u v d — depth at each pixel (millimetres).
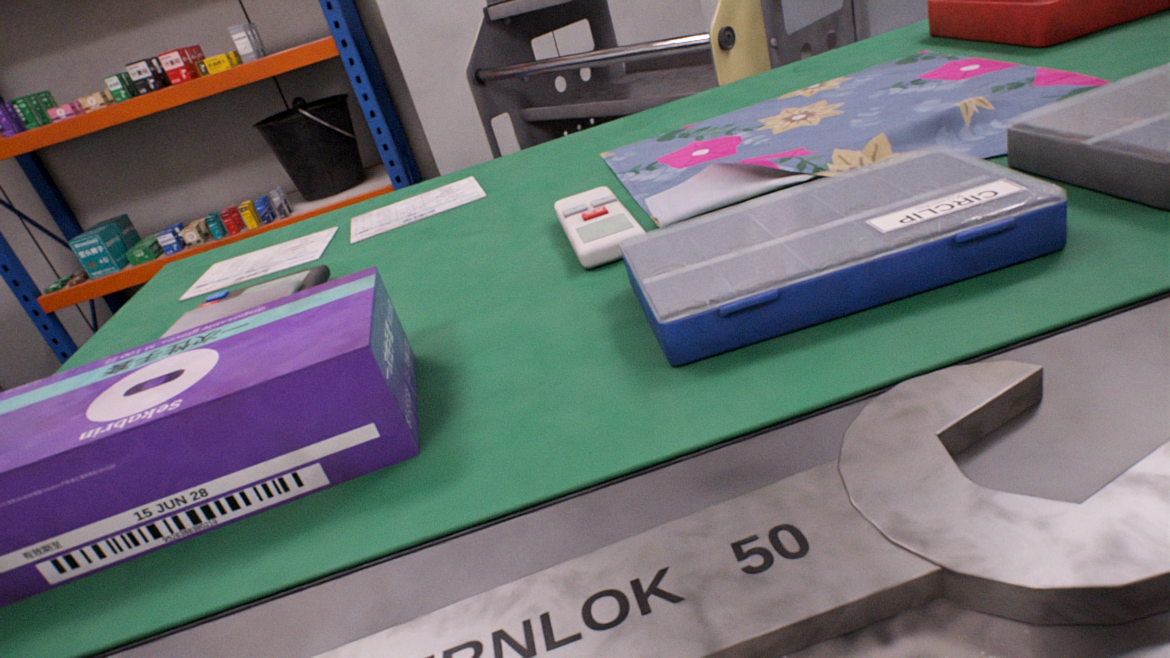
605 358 414
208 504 365
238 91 2523
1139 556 204
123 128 2512
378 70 2524
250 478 364
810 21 2743
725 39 1122
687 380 371
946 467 252
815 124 687
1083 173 429
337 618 291
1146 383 282
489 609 254
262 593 318
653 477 313
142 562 363
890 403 289
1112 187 413
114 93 2087
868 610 221
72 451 340
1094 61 632
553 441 357
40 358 2776
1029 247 377
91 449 342
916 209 394
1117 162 404
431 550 311
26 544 353
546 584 257
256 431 355
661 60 1785
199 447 352
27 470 339
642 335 426
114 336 717
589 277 522
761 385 350
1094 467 254
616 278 507
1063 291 350
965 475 267
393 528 331
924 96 671
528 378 418
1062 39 701
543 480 332
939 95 661
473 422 393
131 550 365
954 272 378
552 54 2212
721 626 222
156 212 2636
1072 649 202
